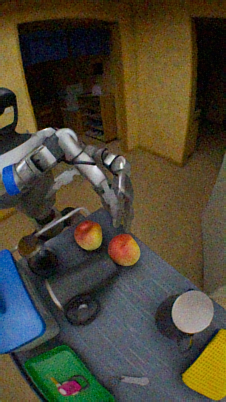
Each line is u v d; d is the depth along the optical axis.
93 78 2.544
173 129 1.978
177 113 1.786
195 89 1.477
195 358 0.206
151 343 0.259
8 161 0.414
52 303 0.343
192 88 1.432
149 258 0.421
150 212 1.660
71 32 1.125
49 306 0.336
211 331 0.249
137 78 1.894
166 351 0.238
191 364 0.196
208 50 2.568
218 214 1.056
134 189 1.940
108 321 0.308
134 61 1.698
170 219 1.568
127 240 0.389
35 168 0.295
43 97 4.333
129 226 0.452
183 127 1.838
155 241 1.407
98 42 1.412
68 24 1.552
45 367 0.210
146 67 1.671
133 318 0.309
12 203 0.327
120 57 1.561
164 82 1.641
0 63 0.850
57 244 0.477
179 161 2.192
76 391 0.165
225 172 0.987
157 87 1.764
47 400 0.135
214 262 0.957
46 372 0.200
